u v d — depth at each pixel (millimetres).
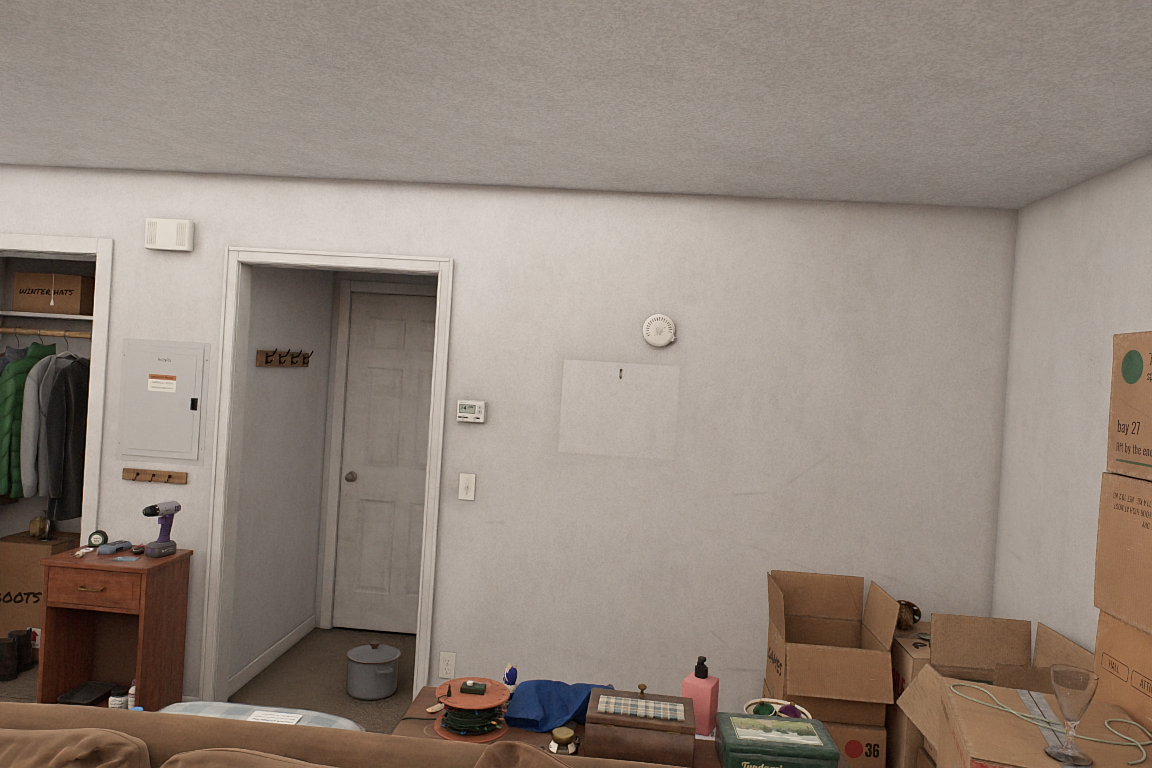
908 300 3347
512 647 3480
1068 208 2922
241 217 3570
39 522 4207
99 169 3621
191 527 3592
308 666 4233
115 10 1879
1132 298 2514
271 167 3397
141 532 3610
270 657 4226
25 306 4126
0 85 2503
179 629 3479
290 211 3552
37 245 3628
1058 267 2966
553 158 2967
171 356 3588
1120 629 1732
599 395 3448
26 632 4008
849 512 3368
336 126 2725
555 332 3462
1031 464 3073
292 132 2833
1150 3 1546
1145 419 1664
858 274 3362
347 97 2410
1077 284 2831
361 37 1949
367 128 2725
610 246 3443
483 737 1919
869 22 1700
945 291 3335
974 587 3329
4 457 3864
